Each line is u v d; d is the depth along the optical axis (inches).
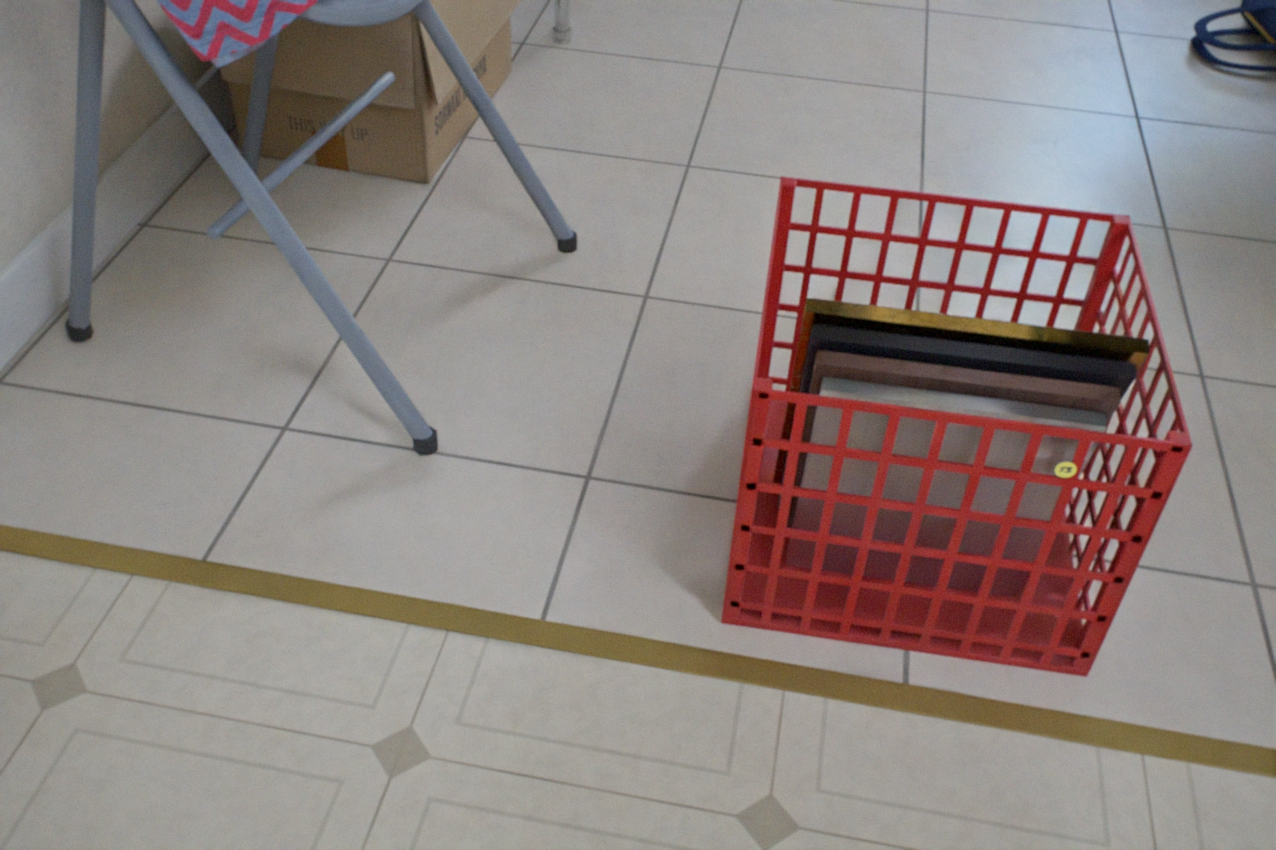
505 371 55.15
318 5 40.74
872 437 39.07
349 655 43.06
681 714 41.74
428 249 62.22
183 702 41.34
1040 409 37.10
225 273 59.99
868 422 38.47
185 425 51.67
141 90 62.19
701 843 38.18
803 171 69.53
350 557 46.49
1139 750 41.21
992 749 41.16
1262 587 47.10
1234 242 65.61
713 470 50.83
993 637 43.04
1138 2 89.77
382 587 45.44
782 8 86.52
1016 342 37.41
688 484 50.15
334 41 62.29
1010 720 41.92
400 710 41.43
